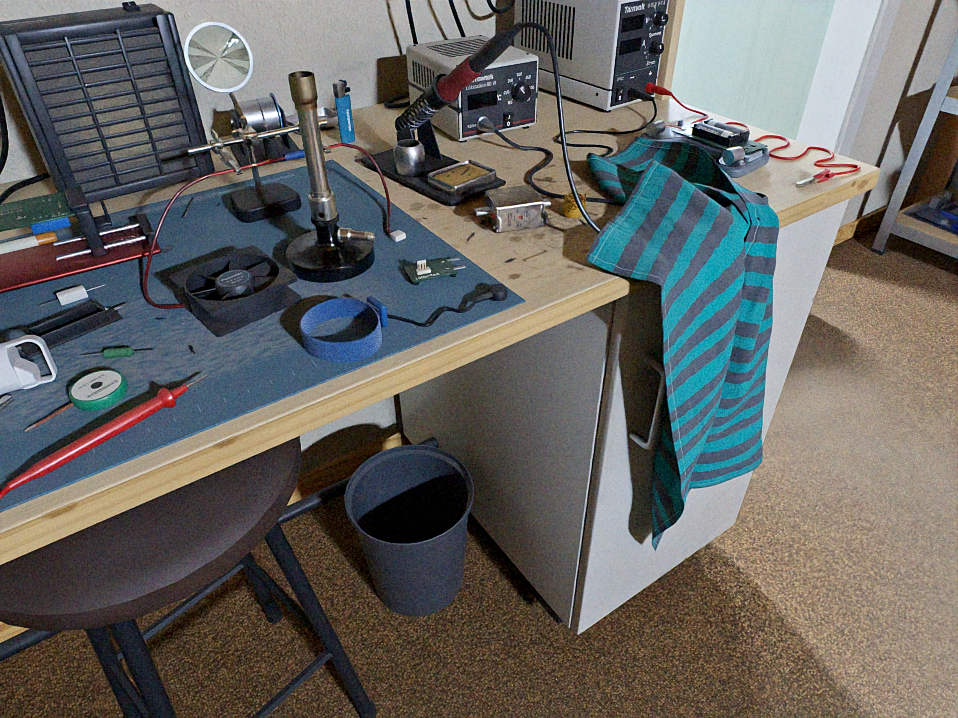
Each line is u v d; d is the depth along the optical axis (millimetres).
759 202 707
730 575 1229
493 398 1002
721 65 2187
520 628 1151
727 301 683
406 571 1067
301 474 1357
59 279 616
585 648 1122
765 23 2014
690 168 785
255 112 829
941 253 2157
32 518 402
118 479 425
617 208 725
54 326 547
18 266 621
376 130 929
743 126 924
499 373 956
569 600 1034
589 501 877
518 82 871
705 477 898
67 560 570
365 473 1137
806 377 1674
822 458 1456
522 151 860
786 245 800
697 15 2195
